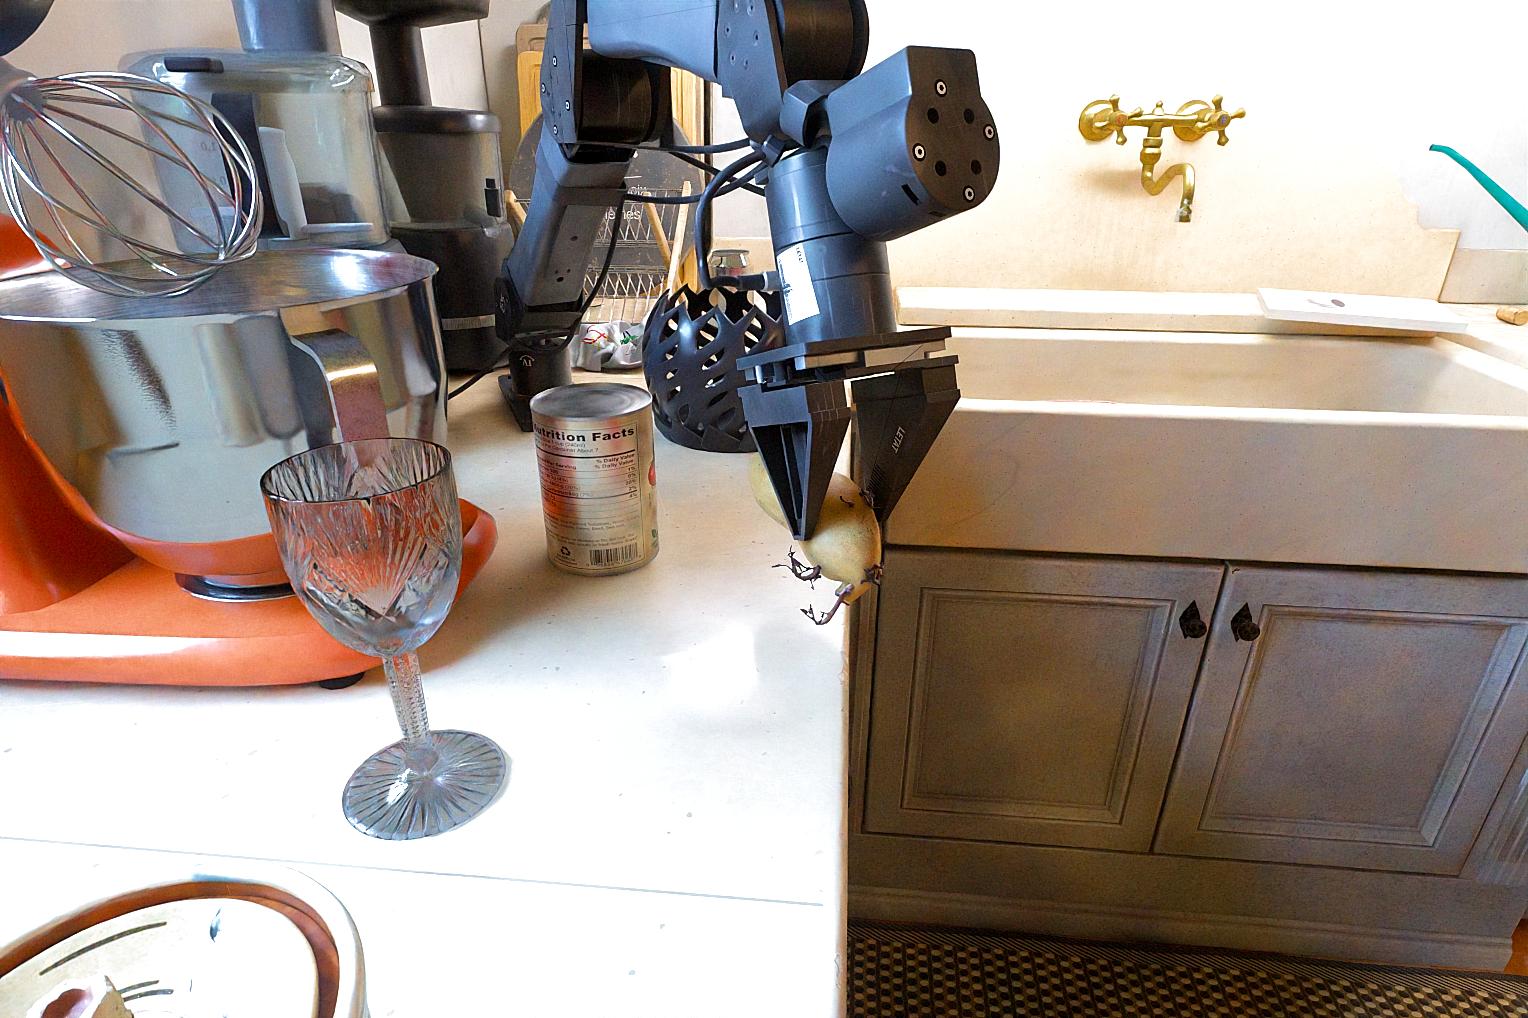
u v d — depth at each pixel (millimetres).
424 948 316
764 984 304
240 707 445
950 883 1349
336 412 386
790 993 300
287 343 394
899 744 1236
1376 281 1456
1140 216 1448
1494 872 1233
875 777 1266
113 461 392
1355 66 1353
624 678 470
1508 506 975
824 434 436
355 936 223
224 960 226
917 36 1393
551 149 673
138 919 232
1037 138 1413
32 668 442
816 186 434
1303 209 1420
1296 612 1091
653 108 651
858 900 1367
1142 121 1329
